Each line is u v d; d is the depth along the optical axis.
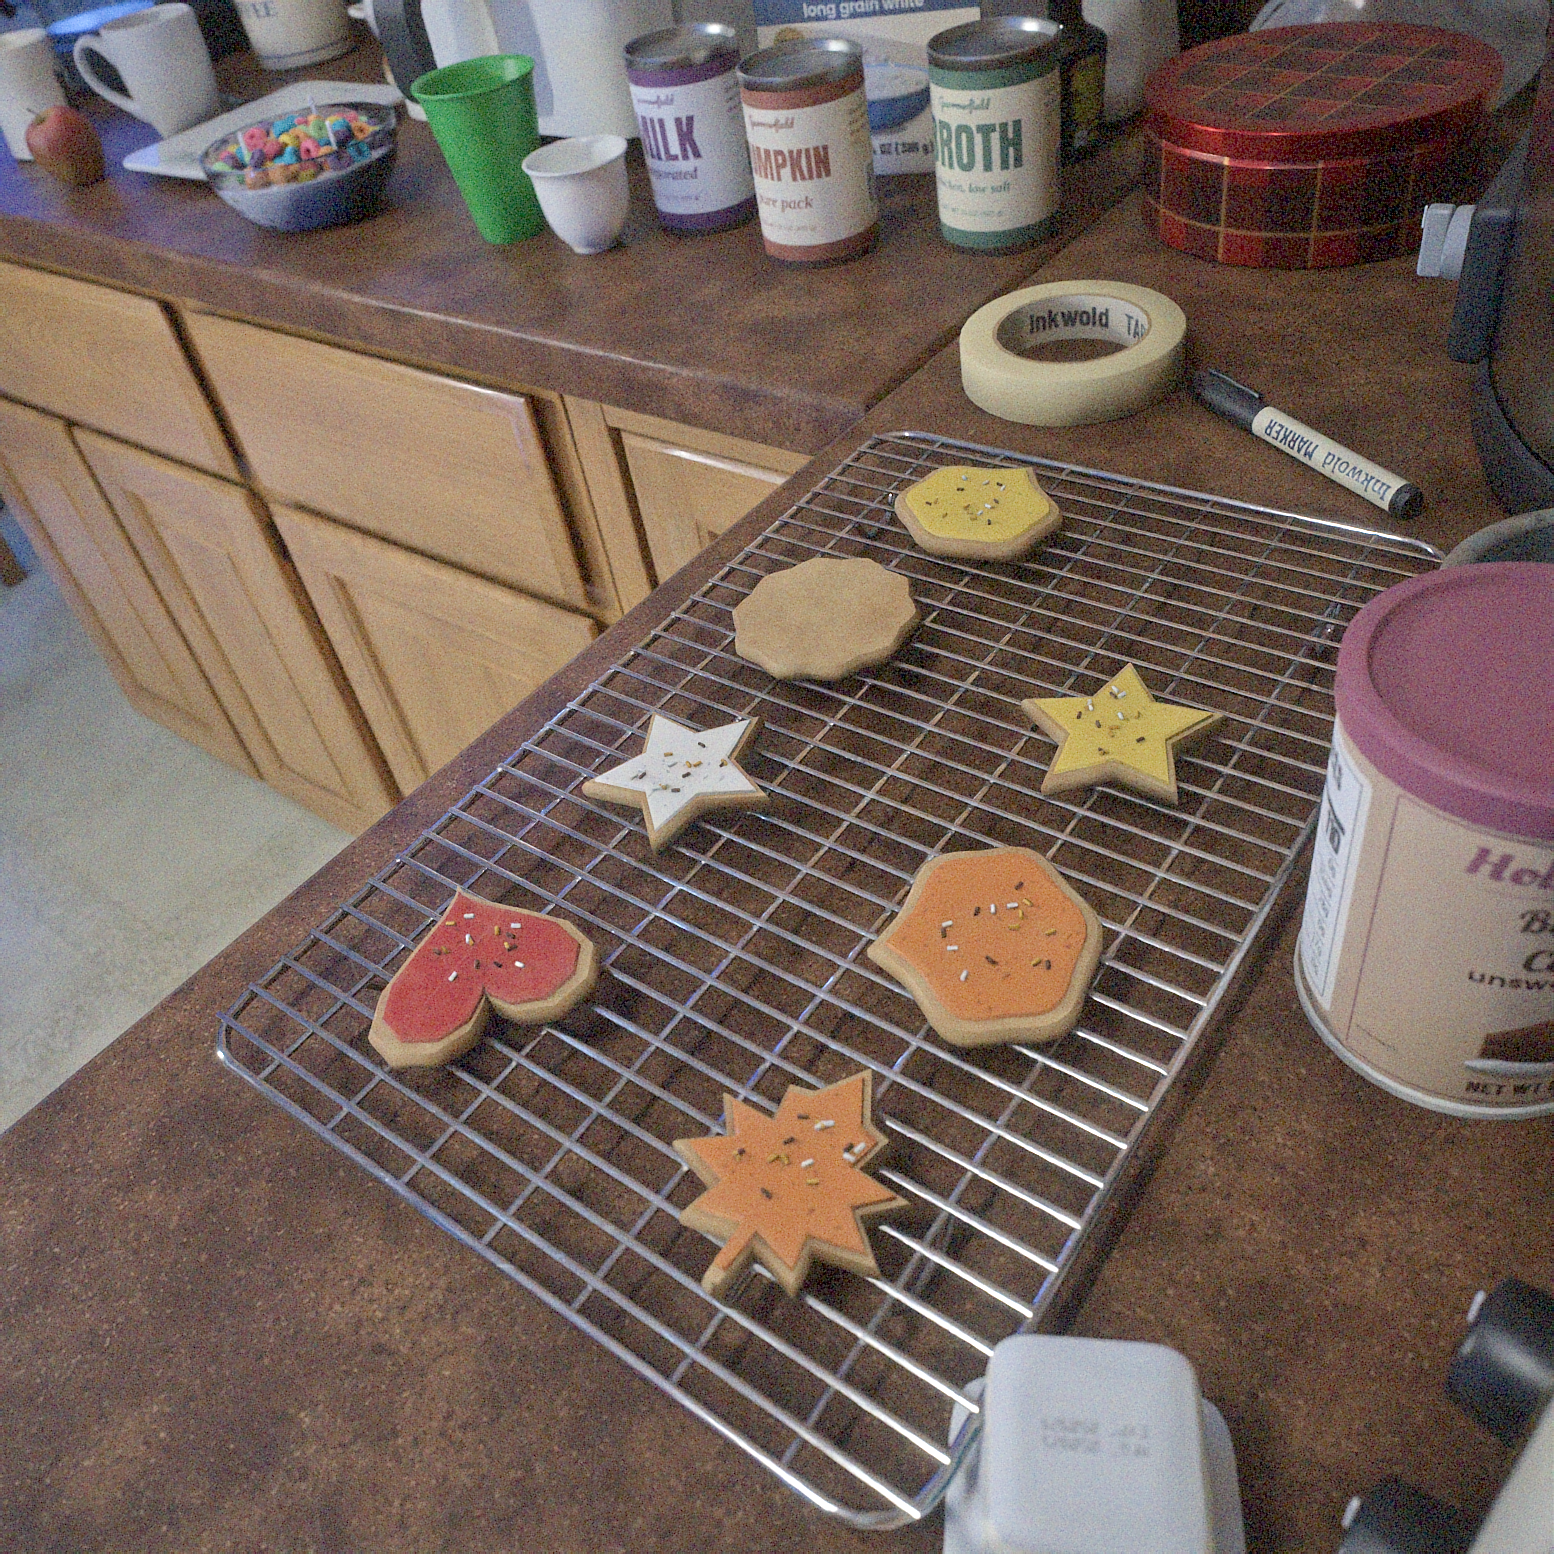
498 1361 0.334
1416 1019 0.331
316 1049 0.417
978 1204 0.346
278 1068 0.414
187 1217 0.378
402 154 1.130
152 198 1.141
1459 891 0.299
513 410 0.897
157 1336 0.352
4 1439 0.337
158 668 1.745
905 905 0.394
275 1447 0.326
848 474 0.631
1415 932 0.315
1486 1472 0.284
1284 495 0.566
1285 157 0.684
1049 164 0.769
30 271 1.249
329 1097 0.382
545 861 0.465
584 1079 0.394
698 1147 0.341
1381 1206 0.330
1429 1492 0.283
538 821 0.457
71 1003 1.700
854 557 0.547
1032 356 0.692
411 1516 0.309
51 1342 0.355
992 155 0.755
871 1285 0.334
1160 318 0.651
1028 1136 0.359
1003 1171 0.352
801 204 0.793
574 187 0.850
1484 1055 0.328
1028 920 0.381
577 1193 0.366
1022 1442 0.254
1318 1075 0.360
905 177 0.914
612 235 0.885
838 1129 0.339
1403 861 0.306
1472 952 0.308
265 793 1.961
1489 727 0.292
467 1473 0.314
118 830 1.947
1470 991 0.316
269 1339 0.347
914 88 0.878
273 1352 0.344
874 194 0.815
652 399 0.777
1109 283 0.689
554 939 0.402
